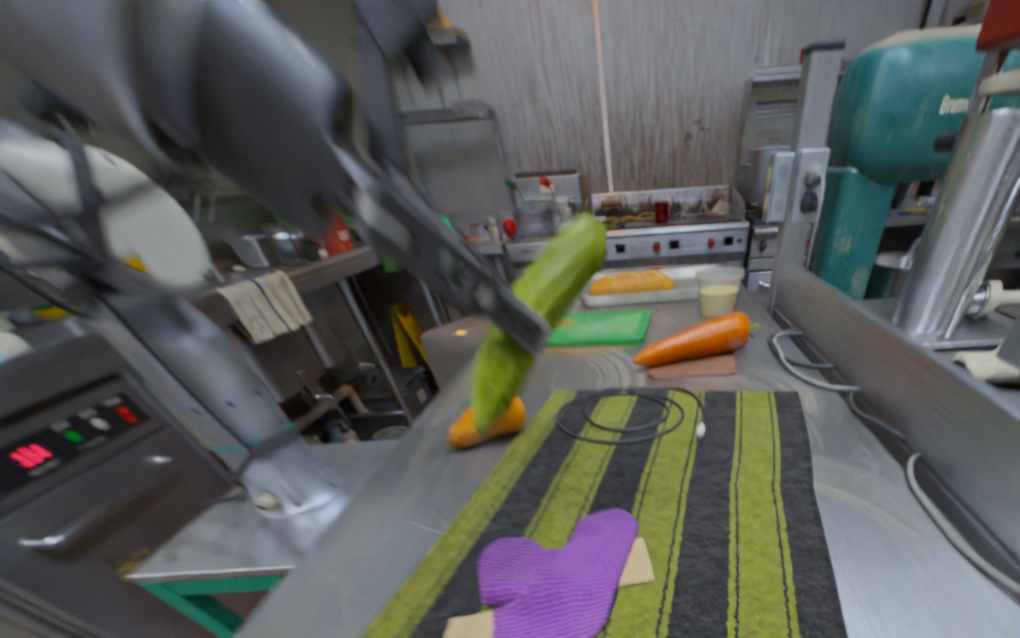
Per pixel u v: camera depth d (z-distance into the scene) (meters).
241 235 1.983
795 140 0.813
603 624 0.326
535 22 1.987
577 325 0.916
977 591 0.340
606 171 2.382
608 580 0.354
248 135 0.178
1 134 0.368
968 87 0.820
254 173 0.189
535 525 0.427
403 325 2.639
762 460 0.494
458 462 0.537
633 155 2.336
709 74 2.122
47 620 0.914
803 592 0.344
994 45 0.563
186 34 0.158
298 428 1.900
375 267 2.691
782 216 0.887
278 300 1.477
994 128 0.565
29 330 1.218
